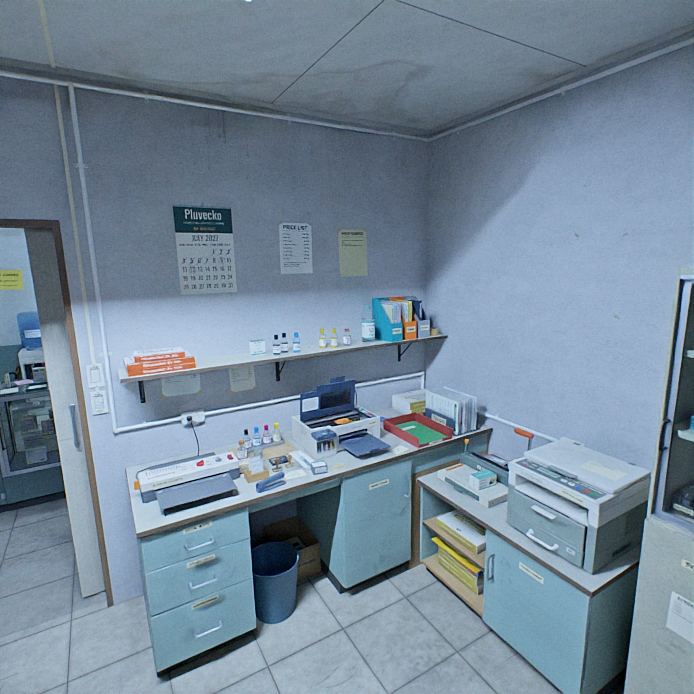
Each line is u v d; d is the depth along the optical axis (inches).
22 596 96.73
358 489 90.05
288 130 97.05
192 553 73.88
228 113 90.13
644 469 71.24
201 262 91.67
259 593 86.21
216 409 98.56
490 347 106.22
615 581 65.88
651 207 72.63
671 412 58.73
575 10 60.68
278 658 80.27
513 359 100.66
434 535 101.20
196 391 95.60
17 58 71.25
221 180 91.48
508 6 59.39
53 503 134.69
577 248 84.45
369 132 106.72
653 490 61.07
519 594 74.97
